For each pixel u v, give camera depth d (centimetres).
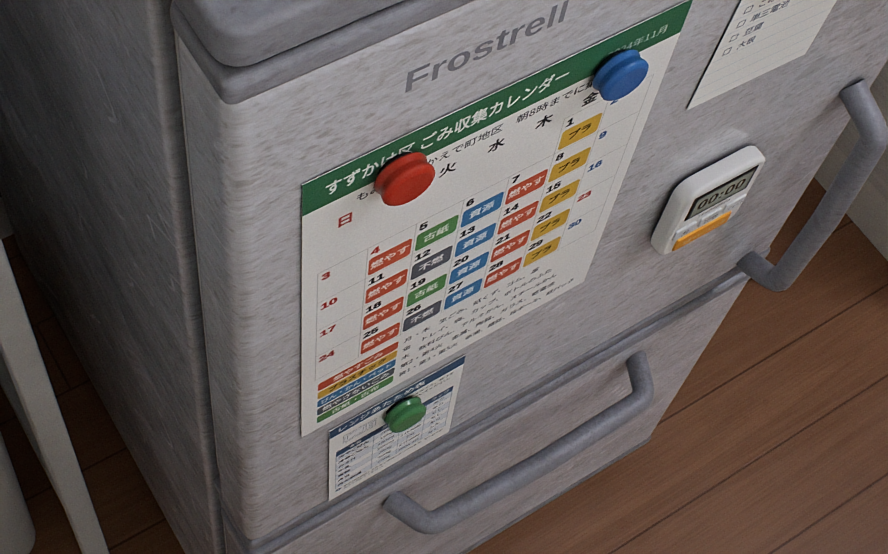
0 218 155.7
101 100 70.3
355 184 60.0
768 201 100.4
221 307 66.3
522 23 57.3
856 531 151.2
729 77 75.6
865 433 157.7
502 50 58.2
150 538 142.5
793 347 162.7
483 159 65.6
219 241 60.2
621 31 63.4
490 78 59.6
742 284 116.2
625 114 71.3
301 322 69.0
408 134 59.1
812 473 154.4
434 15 52.6
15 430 147.1
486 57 57.9
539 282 84.8
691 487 151.9
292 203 58.3
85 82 72.0
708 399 157.9
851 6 78.1
